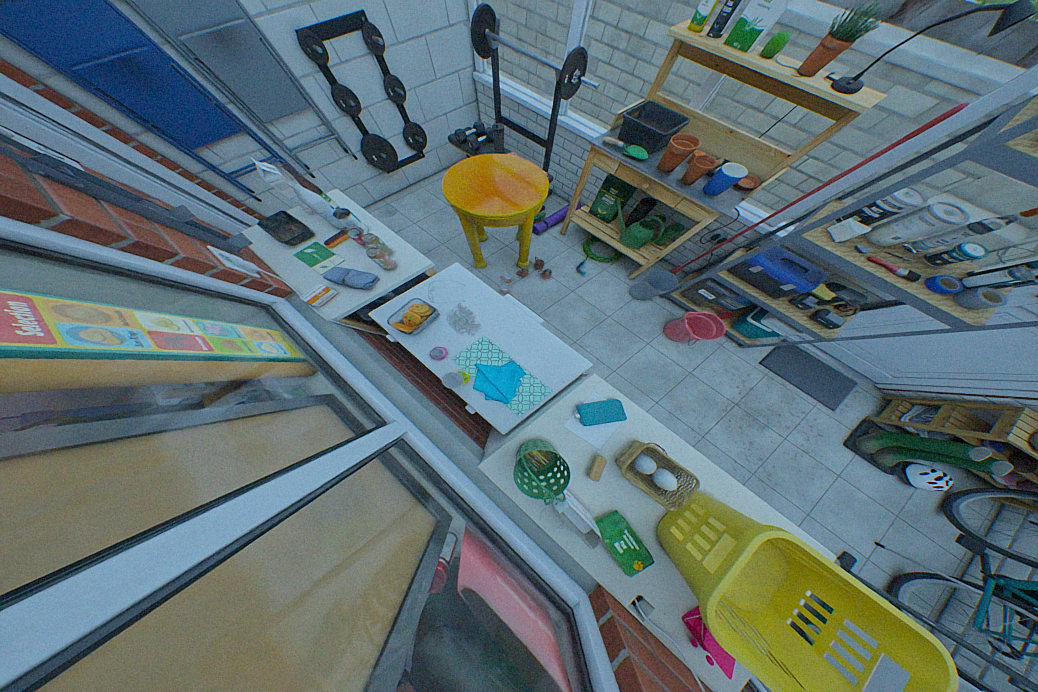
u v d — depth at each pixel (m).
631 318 1.790
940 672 0.408
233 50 1.038
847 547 1.357
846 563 1.321
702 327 1.665
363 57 1.329
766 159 1.054
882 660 0.884
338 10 1.148
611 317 1.790
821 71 0.810
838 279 1.280
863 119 1.491
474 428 0.945
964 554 1.356
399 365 0.966
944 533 1.385
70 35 0.832
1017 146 0.565
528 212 1.208
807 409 1.597
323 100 1.375
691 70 1.799
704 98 1.075
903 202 0.830
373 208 2.089
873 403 1.616
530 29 2.261
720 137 1.095
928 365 1.361
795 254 1.317
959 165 1.406
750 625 0.538
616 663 0.455
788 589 0.585
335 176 1.744
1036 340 1.021
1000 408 1.233
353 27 1.216
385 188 2.056
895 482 1.466
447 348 0.848
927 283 0.894
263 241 0.923
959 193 1.719
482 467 0.678
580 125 1.547
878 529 1.387
